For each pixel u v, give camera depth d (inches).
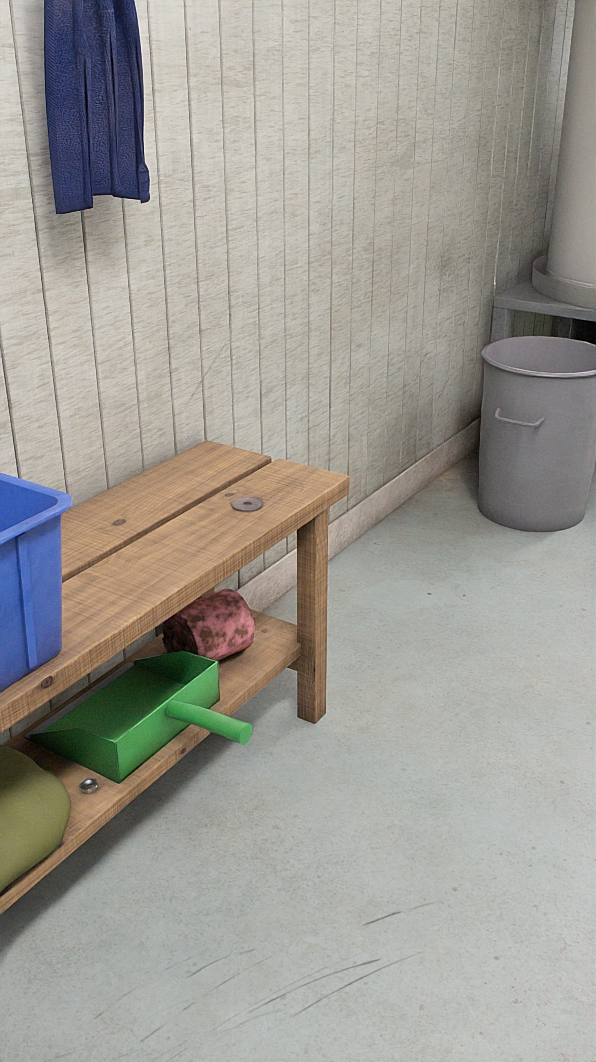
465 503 105.75
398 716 73.35
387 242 89.41
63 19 49.93
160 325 66.37
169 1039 50.10
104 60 52.11
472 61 94.65
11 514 47.51
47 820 51.65
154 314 65.60
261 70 68.70
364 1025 50.78
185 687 60.58
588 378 92.61
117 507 62.79
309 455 87.06
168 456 70.50
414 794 65.95
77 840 53.92
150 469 68.12
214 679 63.14
